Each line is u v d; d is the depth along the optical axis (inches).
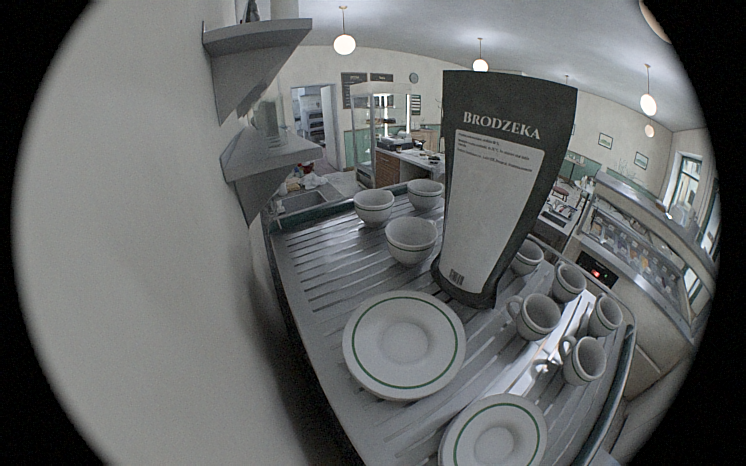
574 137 154.51
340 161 187.66
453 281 10.42
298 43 16.94
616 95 71.77
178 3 3.49
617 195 27.21
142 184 3.67
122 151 2.66
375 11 71.55
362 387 7.66
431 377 6.93
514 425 4.39
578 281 9.18
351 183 167.56
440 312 9.63
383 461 4.74
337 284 13.11
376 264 14.54
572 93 4.09
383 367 7.55
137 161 3.41
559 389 5.40
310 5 59.23
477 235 8.59
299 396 13.02
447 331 8.71
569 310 9.10
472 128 7.63
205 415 2.72
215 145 14.59
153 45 3.03
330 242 16.84
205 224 8.85
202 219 8.56
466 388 7.09
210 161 12.24
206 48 10.75
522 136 6.21
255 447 3.53
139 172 3.52
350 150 184.88
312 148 19.47
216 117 16.17
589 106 121.20
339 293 12.49
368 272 13.93
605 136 116.69
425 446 5.13
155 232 4.08
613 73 43.98
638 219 22.00
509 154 6.75
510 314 9.33
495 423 4.77
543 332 6.93
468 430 4.75
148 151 4.04
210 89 13.77
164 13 2.76
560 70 96.28
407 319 9.78
